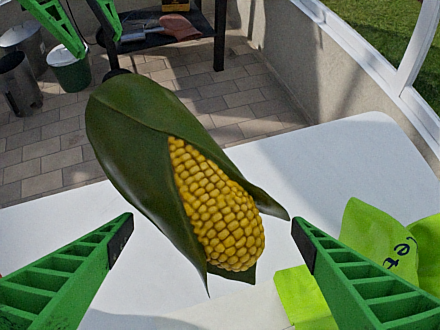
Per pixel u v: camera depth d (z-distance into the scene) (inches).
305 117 58.67
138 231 13.58
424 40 29.20
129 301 11.73
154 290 12.06
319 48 49.08
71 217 13.83
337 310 3.89
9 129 55.66
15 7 59.29
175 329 11.14
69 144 53.57
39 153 52.25
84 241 5.14
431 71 71.45
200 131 6.49
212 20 79.51
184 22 58.91
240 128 56.51
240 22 76.25
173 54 69.65
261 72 66.37
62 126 56.13
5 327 2.78
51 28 5.67
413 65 32.44
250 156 16.17
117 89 6.62
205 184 5.87
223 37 59.56
